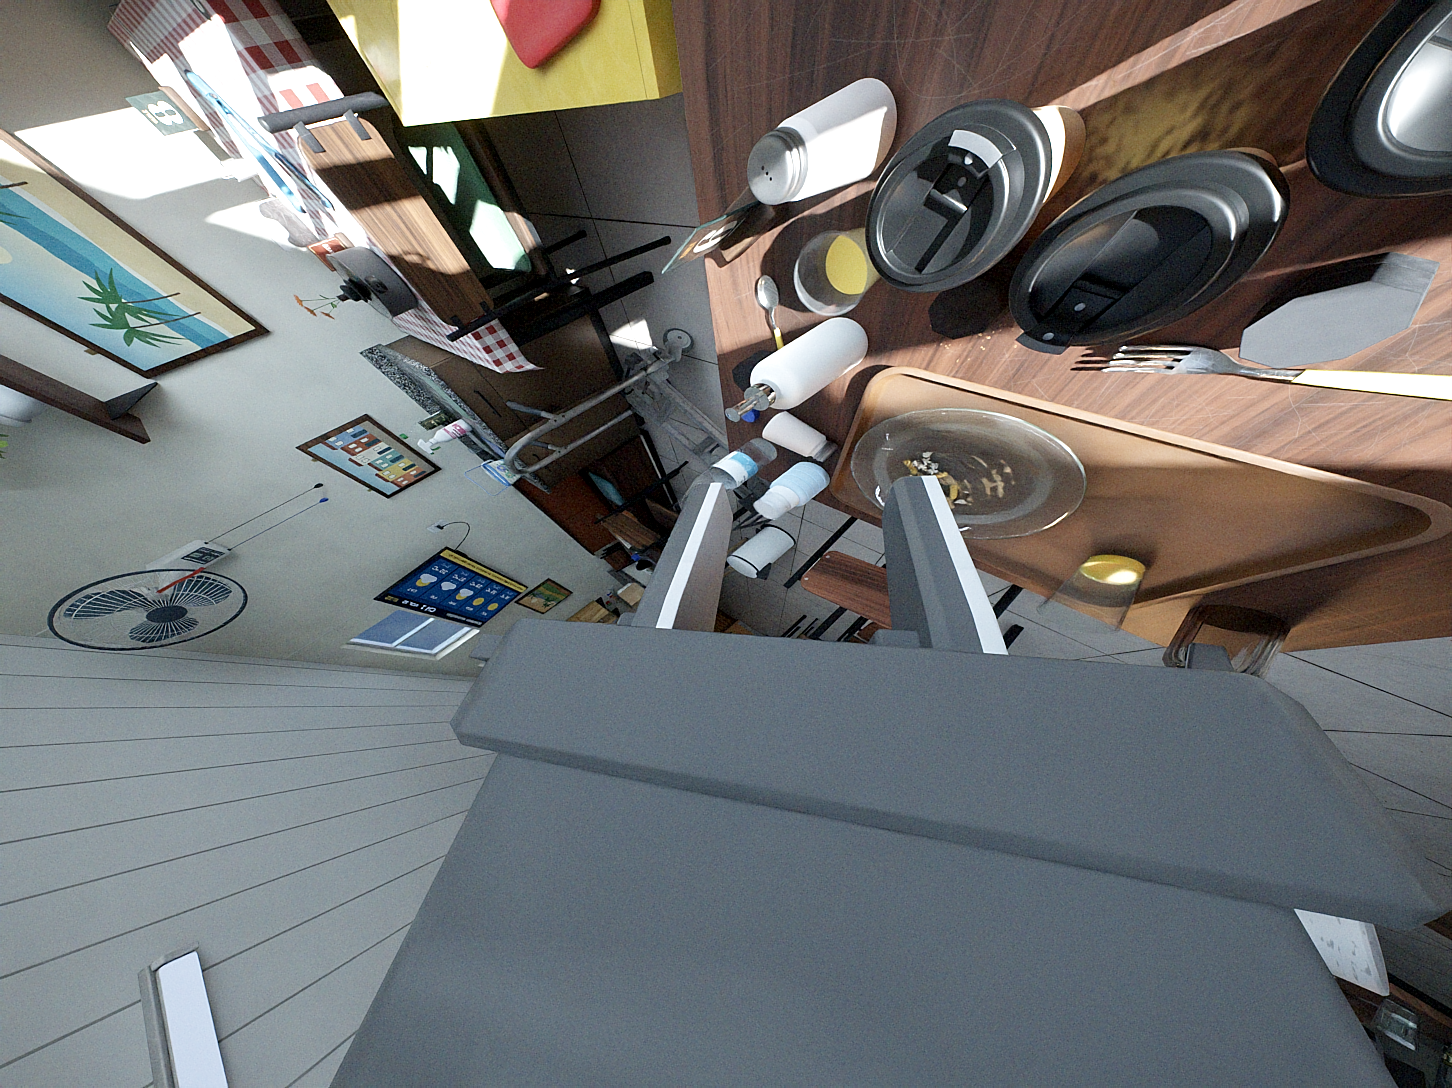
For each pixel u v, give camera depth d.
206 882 1.183
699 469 2.575
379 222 0.794
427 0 0.428
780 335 0.460
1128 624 0.519
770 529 2.601
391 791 1.929
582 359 1.809
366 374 1.637
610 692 0.052
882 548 2.015
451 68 0.481
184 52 0.748
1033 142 0.177
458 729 0.053
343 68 1.124
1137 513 0.383
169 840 1.215
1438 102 0.121
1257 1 0.168
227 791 1.449
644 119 0.973
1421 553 0.285
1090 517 0.417
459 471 2.218
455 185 0.957
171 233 1.119
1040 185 0.187
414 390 1.779
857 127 0.246
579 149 1.150
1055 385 0.336
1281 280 0.223
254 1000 1.034
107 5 0.877
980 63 0.223
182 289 1.185
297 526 1.853
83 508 1.363
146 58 0.871
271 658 2.225
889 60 0.242
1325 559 0.307
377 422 1.767
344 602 2.294
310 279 1.355
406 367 1.543
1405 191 0.138
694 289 1.331
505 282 1.746
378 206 0.782
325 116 0.675
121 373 1.225
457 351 1.328
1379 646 0.972
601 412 2.097
